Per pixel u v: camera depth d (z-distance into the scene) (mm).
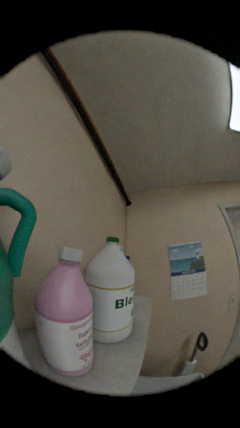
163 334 211
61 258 89
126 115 336
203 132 316
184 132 369
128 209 880
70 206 243
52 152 169
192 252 476
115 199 641
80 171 295
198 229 539
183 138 410
